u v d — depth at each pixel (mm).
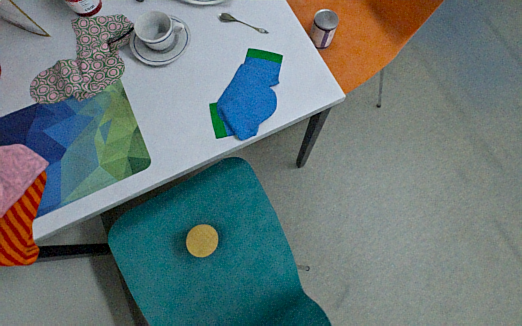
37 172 591
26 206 574
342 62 1032
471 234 1291
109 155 615
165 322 779
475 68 1554
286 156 1383
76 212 580
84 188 593
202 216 859
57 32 708
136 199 1307
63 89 651
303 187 1340
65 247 831
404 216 1309
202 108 654
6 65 677
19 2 733
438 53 1578
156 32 697
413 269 1242
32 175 590
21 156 599
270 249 841
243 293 812
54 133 628
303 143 1050
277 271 827
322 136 1418
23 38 701
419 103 1483
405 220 1304
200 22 726
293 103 663
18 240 556
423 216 1311
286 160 1377
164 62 669
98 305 962
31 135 625
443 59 1567
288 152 1389
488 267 1251
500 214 1321
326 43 1018
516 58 1578
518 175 1379
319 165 1373
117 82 668
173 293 800
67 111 644
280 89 673
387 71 1537
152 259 818
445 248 1271
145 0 743
